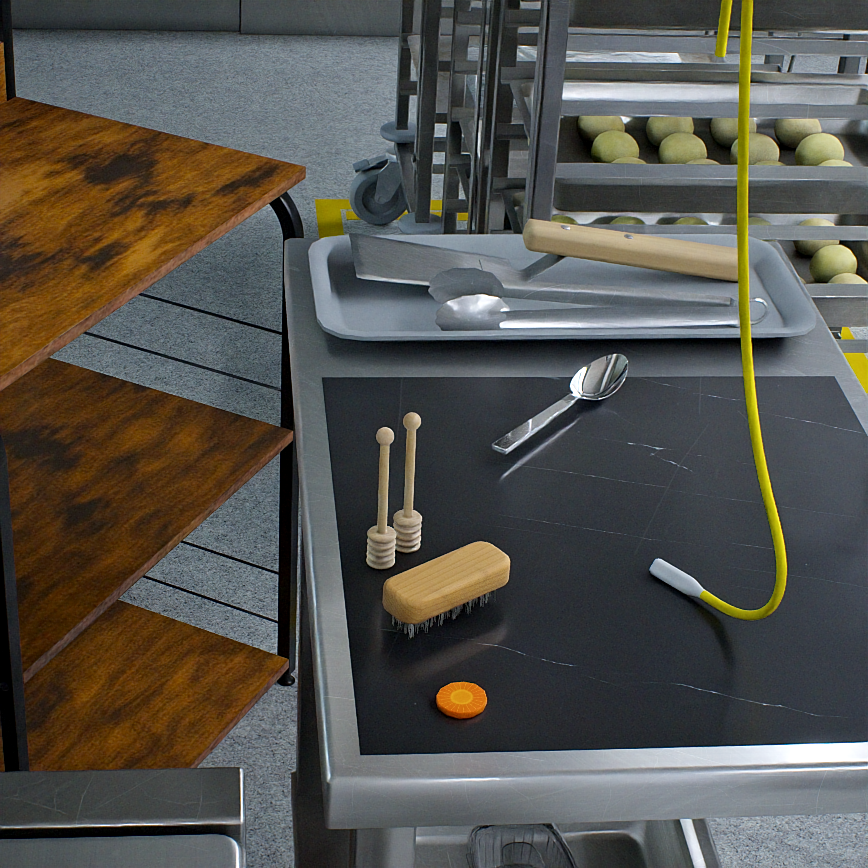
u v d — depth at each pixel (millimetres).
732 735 1237
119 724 2468
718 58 3698
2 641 1943
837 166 2431
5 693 1977
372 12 4840
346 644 1299
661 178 2416
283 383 2395
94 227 2089
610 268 1809
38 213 2112
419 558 1389
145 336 3460
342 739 1215
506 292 1712
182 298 3594
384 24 4859
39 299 1939
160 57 4674
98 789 1104
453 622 1325
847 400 1621
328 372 1617
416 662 1285
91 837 1070
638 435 1554
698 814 1226
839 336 2934
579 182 2426
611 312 1685
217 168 2241
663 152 2566
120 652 2596
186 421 2427
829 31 2683
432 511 1443
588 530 1432
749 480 1504
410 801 1197
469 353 1658
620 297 1715
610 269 1807
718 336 1676
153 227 2096
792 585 1384
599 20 2328
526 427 1530
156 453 2359
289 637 2586
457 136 3231
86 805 1092
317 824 2079
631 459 1521
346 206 3982
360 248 1762
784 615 1352
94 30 4815
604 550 1410
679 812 1223
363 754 1202
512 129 2720
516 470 1498
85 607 2083
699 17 2337
